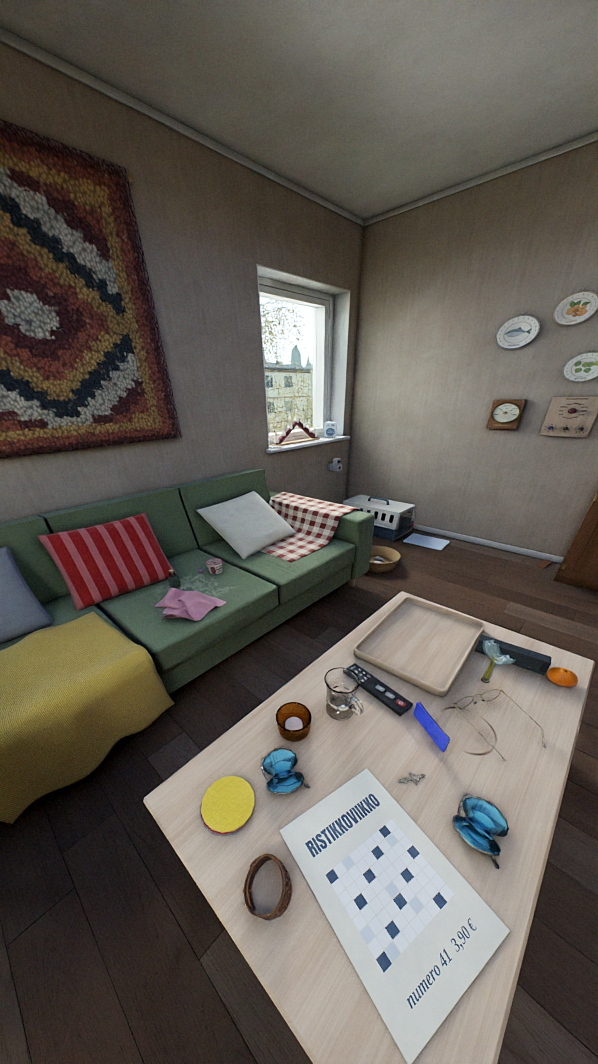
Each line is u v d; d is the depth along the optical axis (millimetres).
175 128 1281
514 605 1769
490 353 1949
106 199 1200
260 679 1358
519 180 1597
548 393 1856
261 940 473
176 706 1251
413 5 916
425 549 2408
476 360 2008
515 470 2117
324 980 440
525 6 926
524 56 1067
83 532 1261
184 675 1183
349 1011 417
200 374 1710
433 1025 405
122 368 1427
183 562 1563
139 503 1465
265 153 1466
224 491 1755
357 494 3006
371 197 1827
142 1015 629
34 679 930
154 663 1065
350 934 474
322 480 2752
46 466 1393
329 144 1424
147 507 1494
